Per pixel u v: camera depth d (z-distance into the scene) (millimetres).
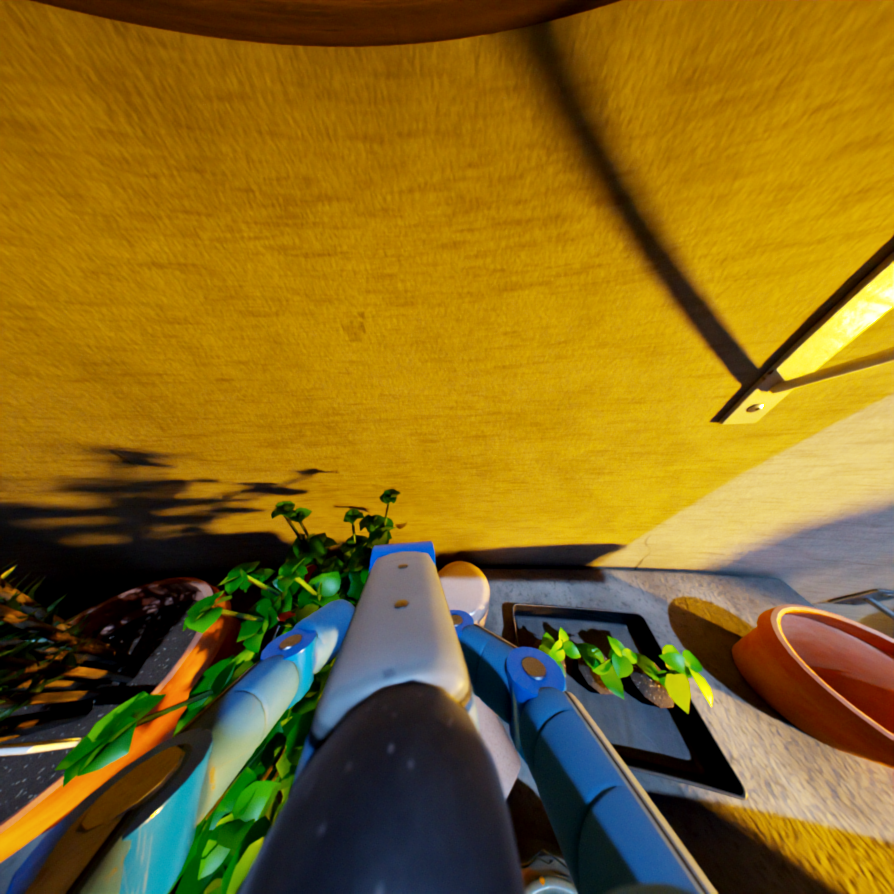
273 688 75
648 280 149
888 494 268
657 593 363
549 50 107
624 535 335
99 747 125
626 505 291
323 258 143
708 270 147
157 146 125
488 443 231
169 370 191
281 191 129
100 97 120
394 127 116
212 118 119
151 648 252
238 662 164
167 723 225
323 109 115
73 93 121
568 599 358
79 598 411
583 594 363
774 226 138
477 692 81
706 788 227
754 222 137
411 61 108
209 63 112
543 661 78
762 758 263
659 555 368
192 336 174
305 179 126
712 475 255
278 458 248
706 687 216
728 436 223
